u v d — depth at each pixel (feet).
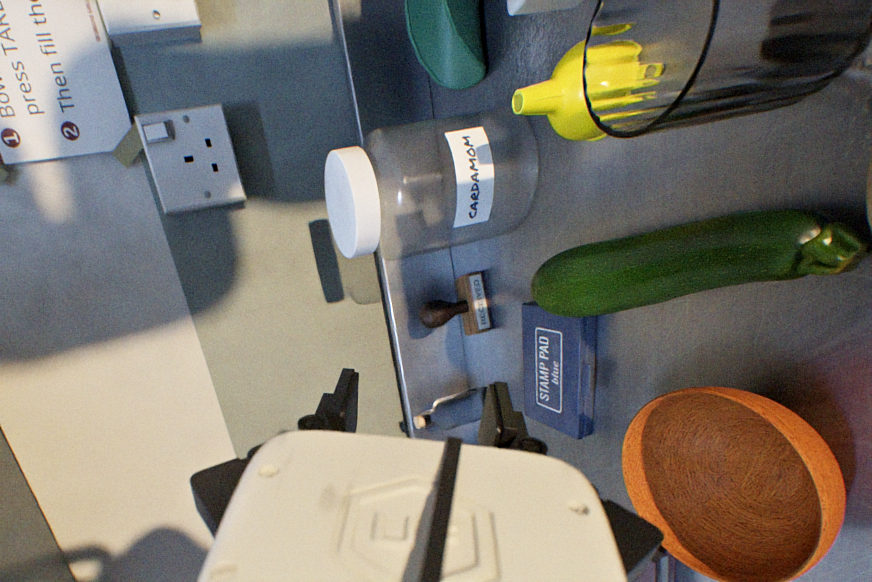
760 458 0.934
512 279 1.557
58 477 1.805
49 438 1.758
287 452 0.448
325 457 0.440
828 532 0.730
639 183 1.036
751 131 0.813
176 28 1.454
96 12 1.437
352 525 0.367
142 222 1.645
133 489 1.895
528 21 1.193
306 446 0.455
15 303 1.611
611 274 0.997
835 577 0.891
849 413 0.797
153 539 1.976
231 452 1.962
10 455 1.700
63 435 1.768
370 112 1.653
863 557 0.838
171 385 1.823
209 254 1.731
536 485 0.413
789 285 0.826
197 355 1.818
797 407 0.869
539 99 1.001
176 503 1.959
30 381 1.689
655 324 1.100
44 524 1.797
